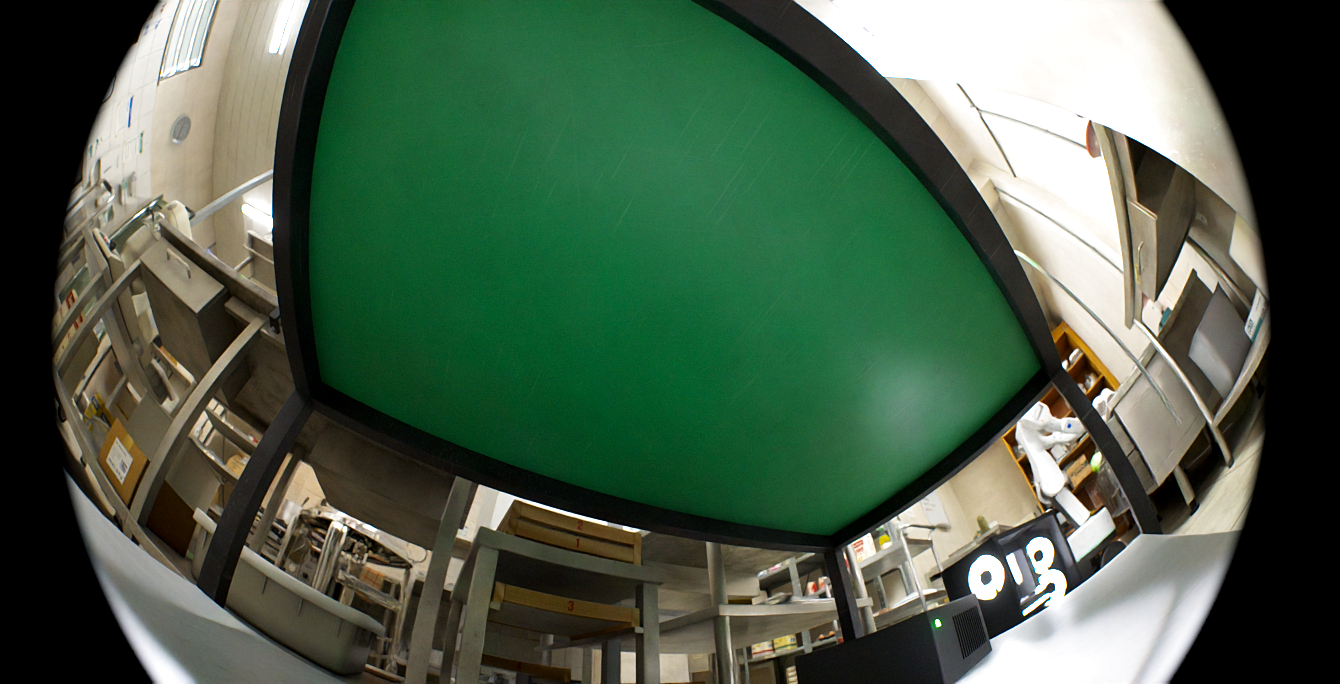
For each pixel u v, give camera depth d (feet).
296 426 1.416
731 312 1.458
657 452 2.012
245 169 5.783
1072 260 5.605
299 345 1.313
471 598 1.666
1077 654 0.230
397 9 0.656
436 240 1.211
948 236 1.230
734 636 3.201
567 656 8.155
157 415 1.204
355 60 0.731
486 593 1.740
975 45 1.380
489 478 1.950
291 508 5.689
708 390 1.722
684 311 1.450
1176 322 1.344
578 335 1.507
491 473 1.968
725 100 0.971
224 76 3.386
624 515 2.233
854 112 0.941
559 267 1.315
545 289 1.369
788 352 1.594
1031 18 0.698
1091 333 6.854
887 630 1.103
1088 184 3.097
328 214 1.075
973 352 1.641
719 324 1.492
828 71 0.789
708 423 1.869
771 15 0.699
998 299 1.420
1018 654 0.586
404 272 1.280
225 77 3.436
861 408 1.861
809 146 1.054
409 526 3.109
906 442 2.119
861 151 1.051
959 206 1.014
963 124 5.954
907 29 1.880
